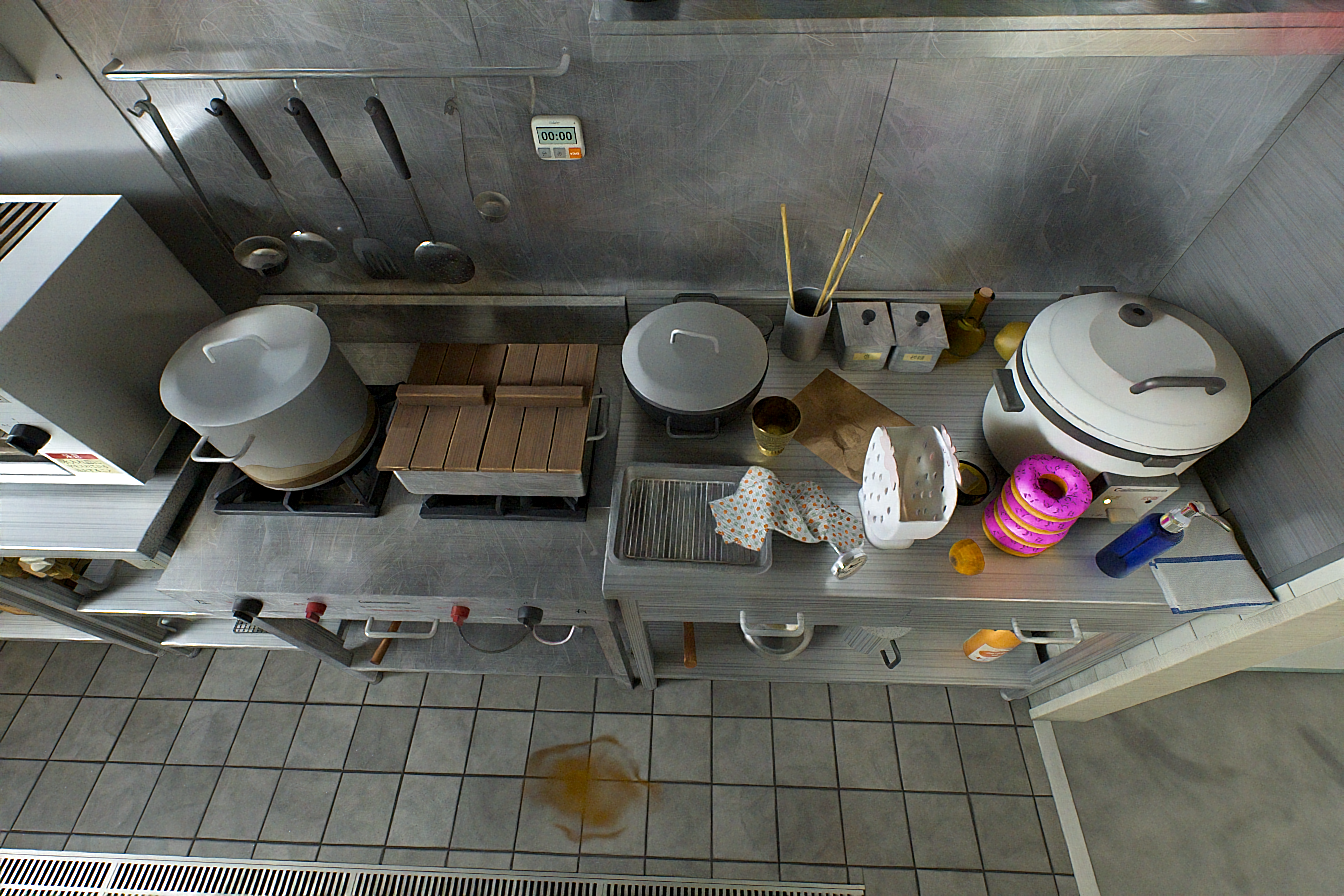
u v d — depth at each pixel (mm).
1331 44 637
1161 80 851
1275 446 916
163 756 1557
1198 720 1544
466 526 1057
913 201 1020
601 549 1027
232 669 1674
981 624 1036
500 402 998
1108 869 1378
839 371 1173
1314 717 1542
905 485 995
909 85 867
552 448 960
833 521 984
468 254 1143
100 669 1682
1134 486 870
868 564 953
